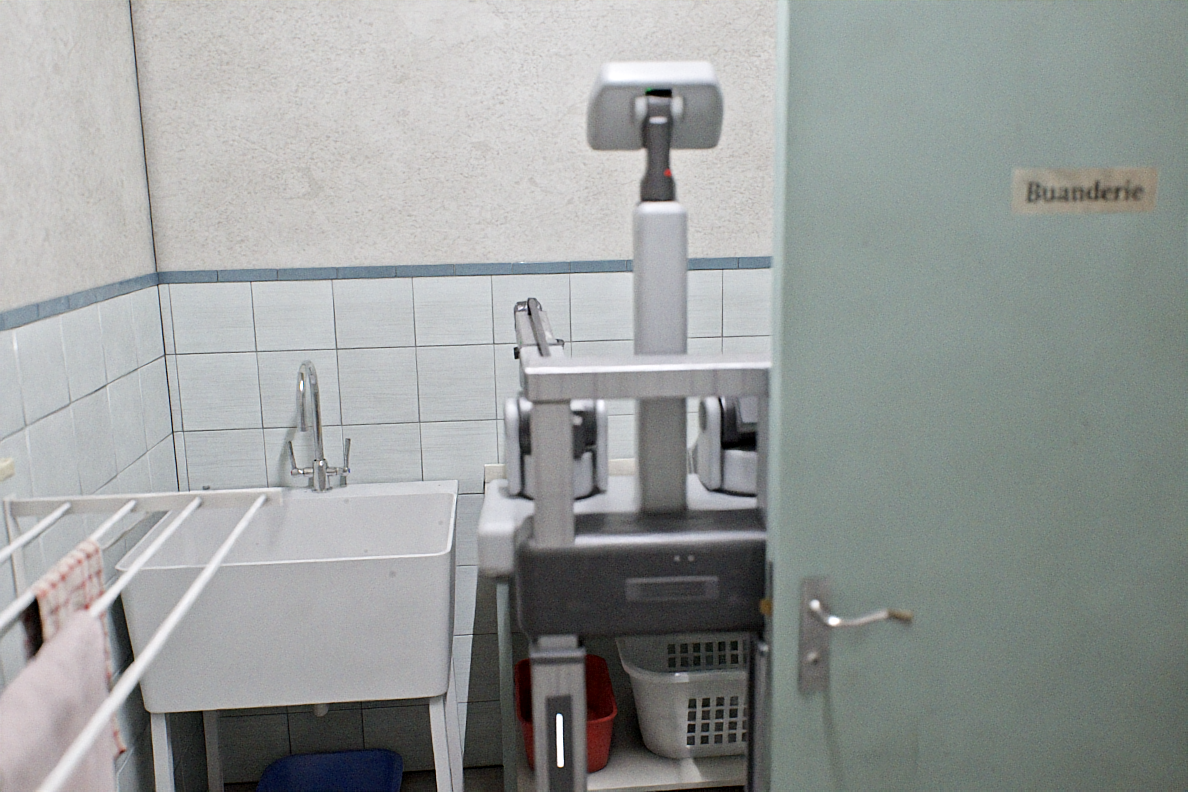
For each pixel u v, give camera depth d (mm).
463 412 2759
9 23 1850
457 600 2863
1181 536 1546
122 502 1794
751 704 1678
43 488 1920
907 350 1405
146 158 2557
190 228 2600
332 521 2646
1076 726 1579
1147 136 1408
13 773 1028
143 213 2531
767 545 1465
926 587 1482
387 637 2250
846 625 1400
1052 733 1573
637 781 2445
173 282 2617
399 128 2601
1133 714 1594
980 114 1358
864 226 1359
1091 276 1434
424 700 2912
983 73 1348
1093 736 1588
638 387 1507
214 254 2618
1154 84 1395
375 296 2676
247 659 2232
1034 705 1557
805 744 1497
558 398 1505
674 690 2463
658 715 2498
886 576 1467
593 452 1797
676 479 1655
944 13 1322
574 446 1742
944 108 1347
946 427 1438
